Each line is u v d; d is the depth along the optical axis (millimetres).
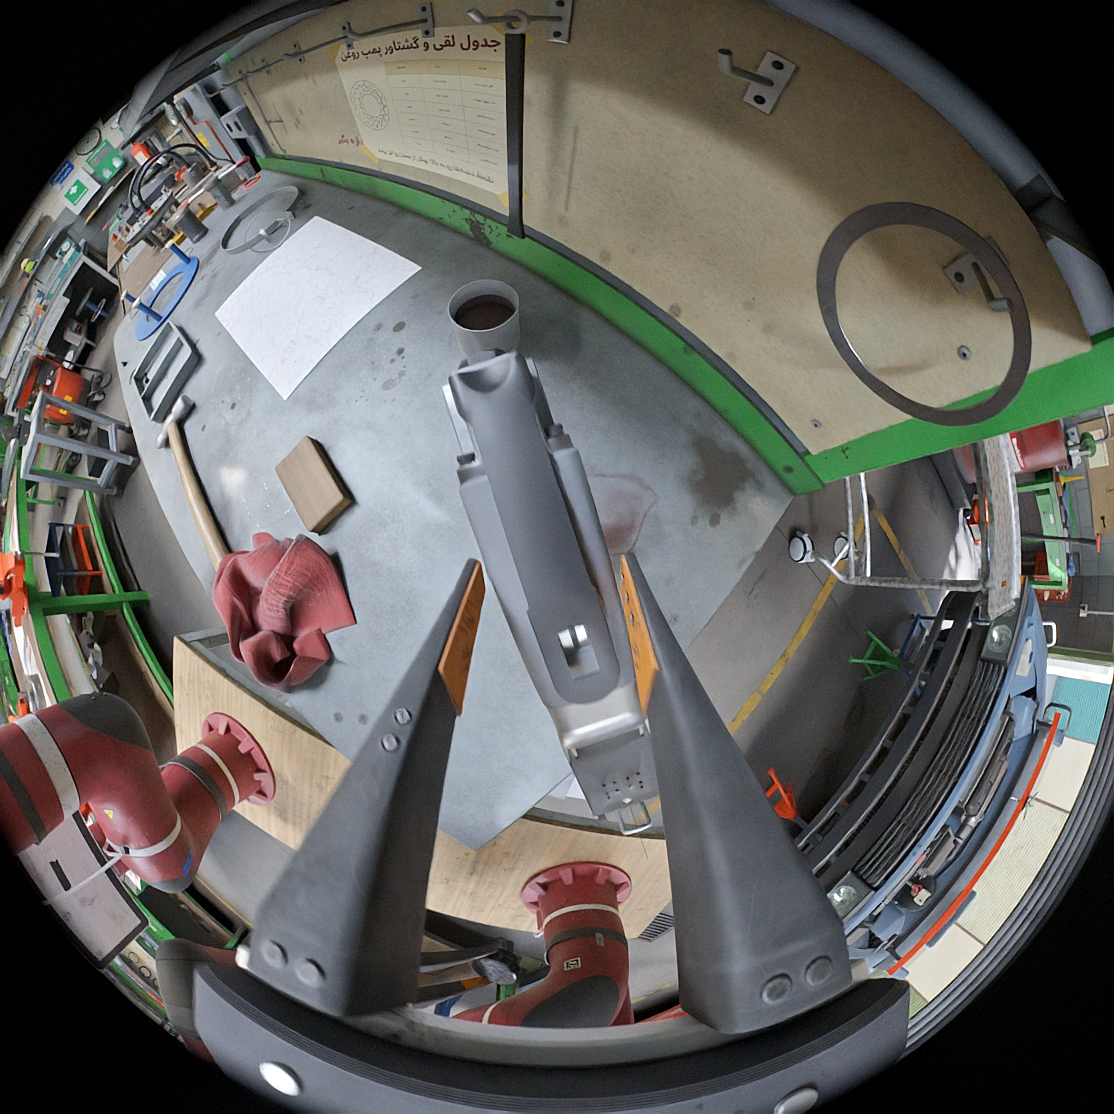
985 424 120
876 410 195
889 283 111
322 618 361
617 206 210
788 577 1315
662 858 491
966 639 866
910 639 1257
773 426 340
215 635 561
